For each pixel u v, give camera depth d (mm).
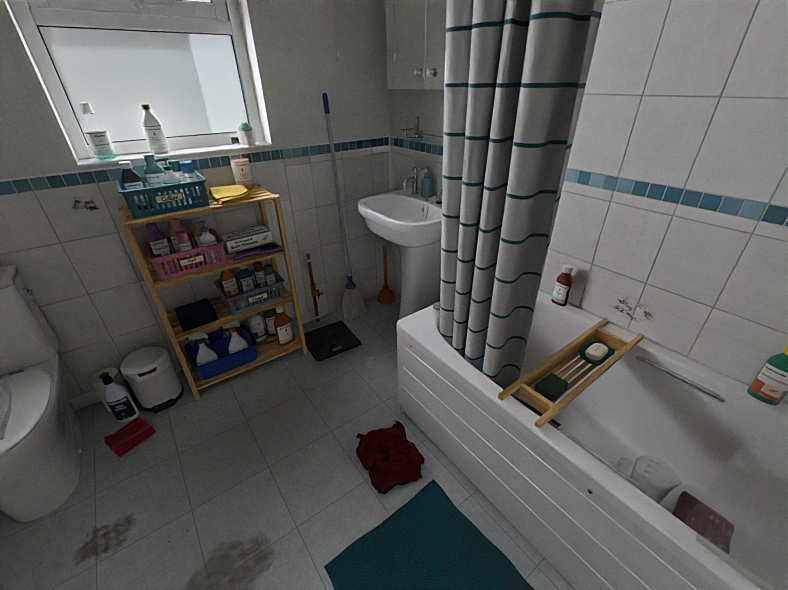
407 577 1178
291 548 1263
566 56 775
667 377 1284
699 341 1229
